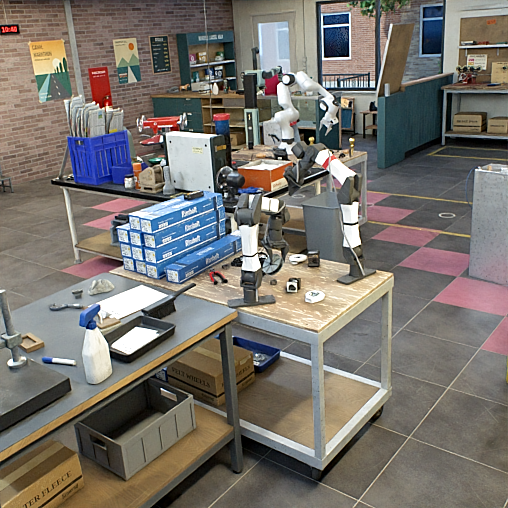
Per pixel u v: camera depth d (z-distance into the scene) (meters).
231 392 2.576
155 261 2.847
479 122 9.140
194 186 4.433
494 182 4.275
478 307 4.126
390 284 2.748
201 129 10.127
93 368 1.989
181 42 10.788
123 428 2.664
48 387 1.894
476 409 3.057
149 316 2.389
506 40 9.019
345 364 3.546
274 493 2.596
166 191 4.445
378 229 5.827
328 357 3.634
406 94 8.431
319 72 11.190
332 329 2.375
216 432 2.602
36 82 8.840
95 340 1.984
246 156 5.585
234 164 5.329
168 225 2.861
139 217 2.816
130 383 2.102
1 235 6.472
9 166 8.720
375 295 2.640
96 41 9.543
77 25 9.227
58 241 6.144
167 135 4.471
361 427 2.749
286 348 3.770
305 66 11.242
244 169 4.406
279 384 3.046
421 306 4.198
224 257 3.056
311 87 5.299
